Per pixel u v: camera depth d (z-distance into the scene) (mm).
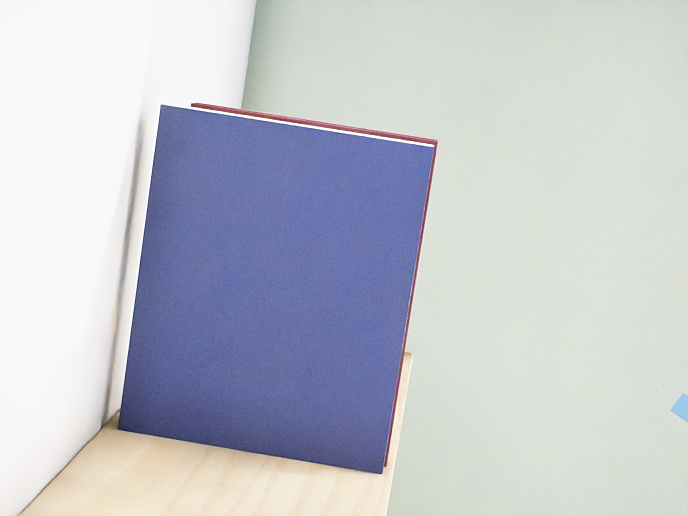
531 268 1697
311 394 1172
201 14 1351
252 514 1036
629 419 1711
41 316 955
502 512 1736
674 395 1703
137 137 1160
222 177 1155
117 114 1079
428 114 1684
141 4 1100
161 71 1212
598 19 1656
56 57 893
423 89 1680
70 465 1082
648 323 1695
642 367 1702
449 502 1740
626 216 1681
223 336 1171
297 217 1155
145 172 1213
